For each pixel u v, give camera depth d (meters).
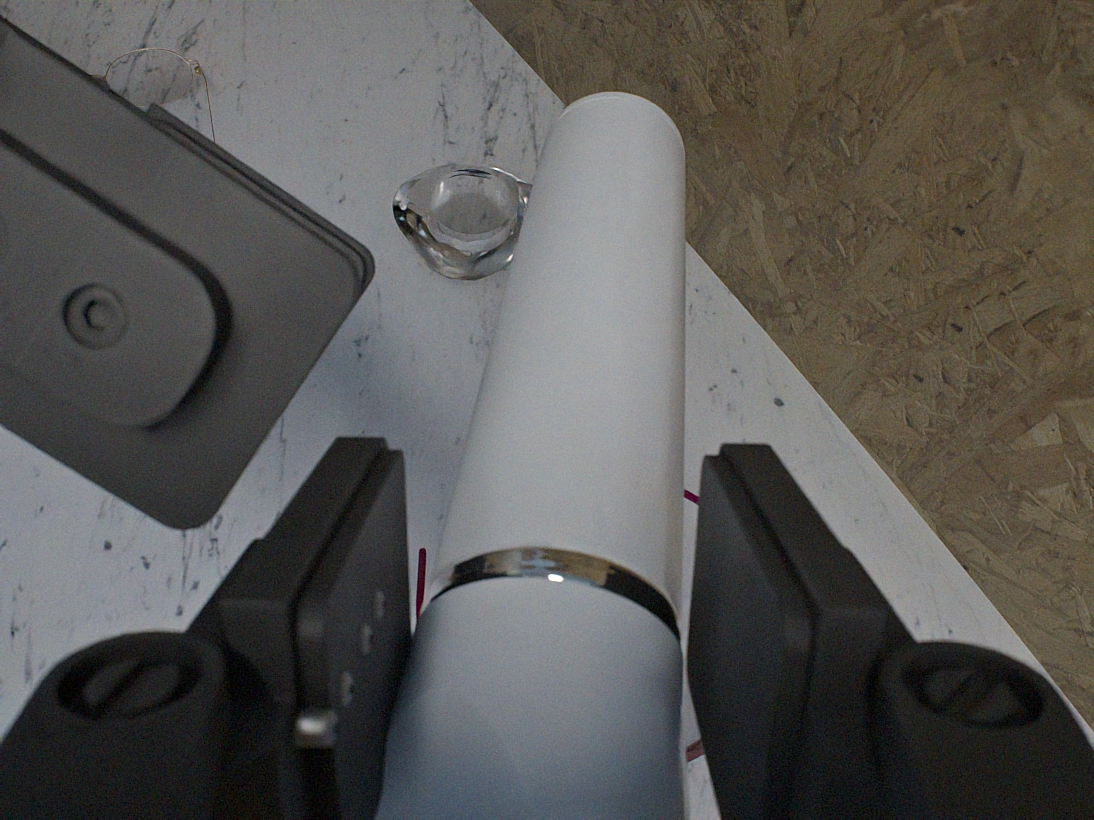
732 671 0.079
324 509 0.075
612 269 0.135
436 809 0.079
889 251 0.389
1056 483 0.370
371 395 0.452
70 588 0.389
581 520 0.099
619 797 0.077
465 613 0.092
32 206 0.069
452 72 0.556
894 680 0.056
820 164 0.397
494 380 0.124
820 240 0.424
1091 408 0.335
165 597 0.394
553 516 0.099
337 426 0.442
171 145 0.076
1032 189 0.310
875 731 0.056
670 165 0.170
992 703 0.054
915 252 0.376
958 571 0.453
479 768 0.079
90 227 0.070
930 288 0.379
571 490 0.102
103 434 0.080
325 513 0.074
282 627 0.060
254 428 0.083
